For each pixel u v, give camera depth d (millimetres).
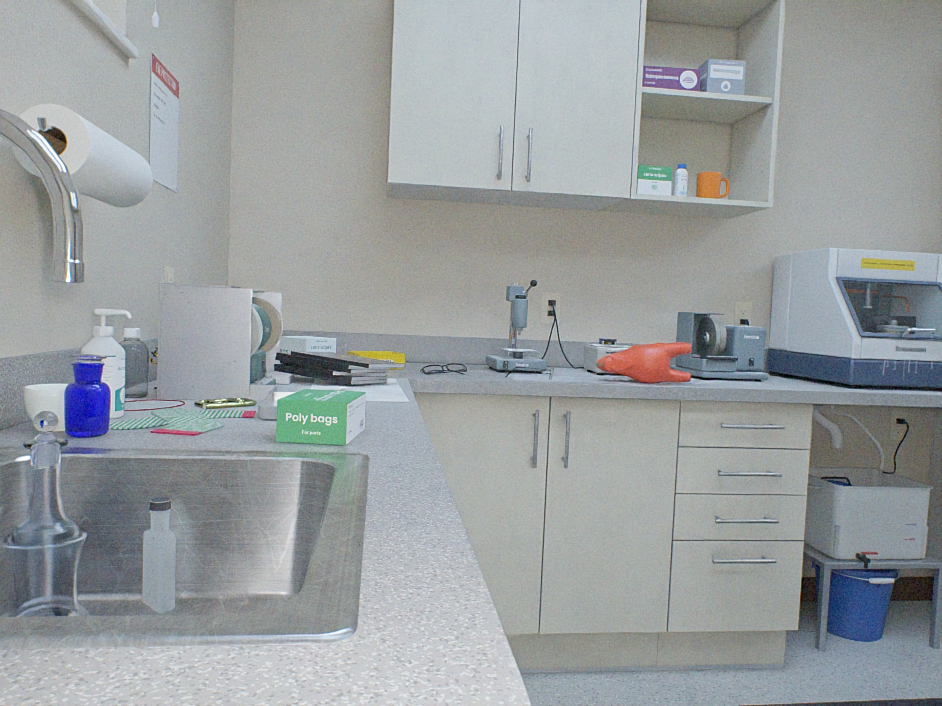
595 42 2328
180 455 887
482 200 2551
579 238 2686
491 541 2111
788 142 2767
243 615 442
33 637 399
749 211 2540
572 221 2679
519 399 2098
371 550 577
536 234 2665
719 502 2193
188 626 424
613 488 2149
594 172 2352
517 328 2388
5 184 1028
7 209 1036
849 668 2333
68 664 379
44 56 1130
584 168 2347
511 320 2442
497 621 455
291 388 1656
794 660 2372
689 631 2205
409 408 1408
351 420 1039
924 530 2503
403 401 1498
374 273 2600
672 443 2164
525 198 2465
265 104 2520
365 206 2583
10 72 1030
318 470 897
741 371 2439
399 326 2622
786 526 2225
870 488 2462
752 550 2215
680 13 2571
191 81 1978
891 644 2524
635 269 2720
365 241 2590
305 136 2543
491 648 418
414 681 377
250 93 2512
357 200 2578
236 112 2510
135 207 1569
